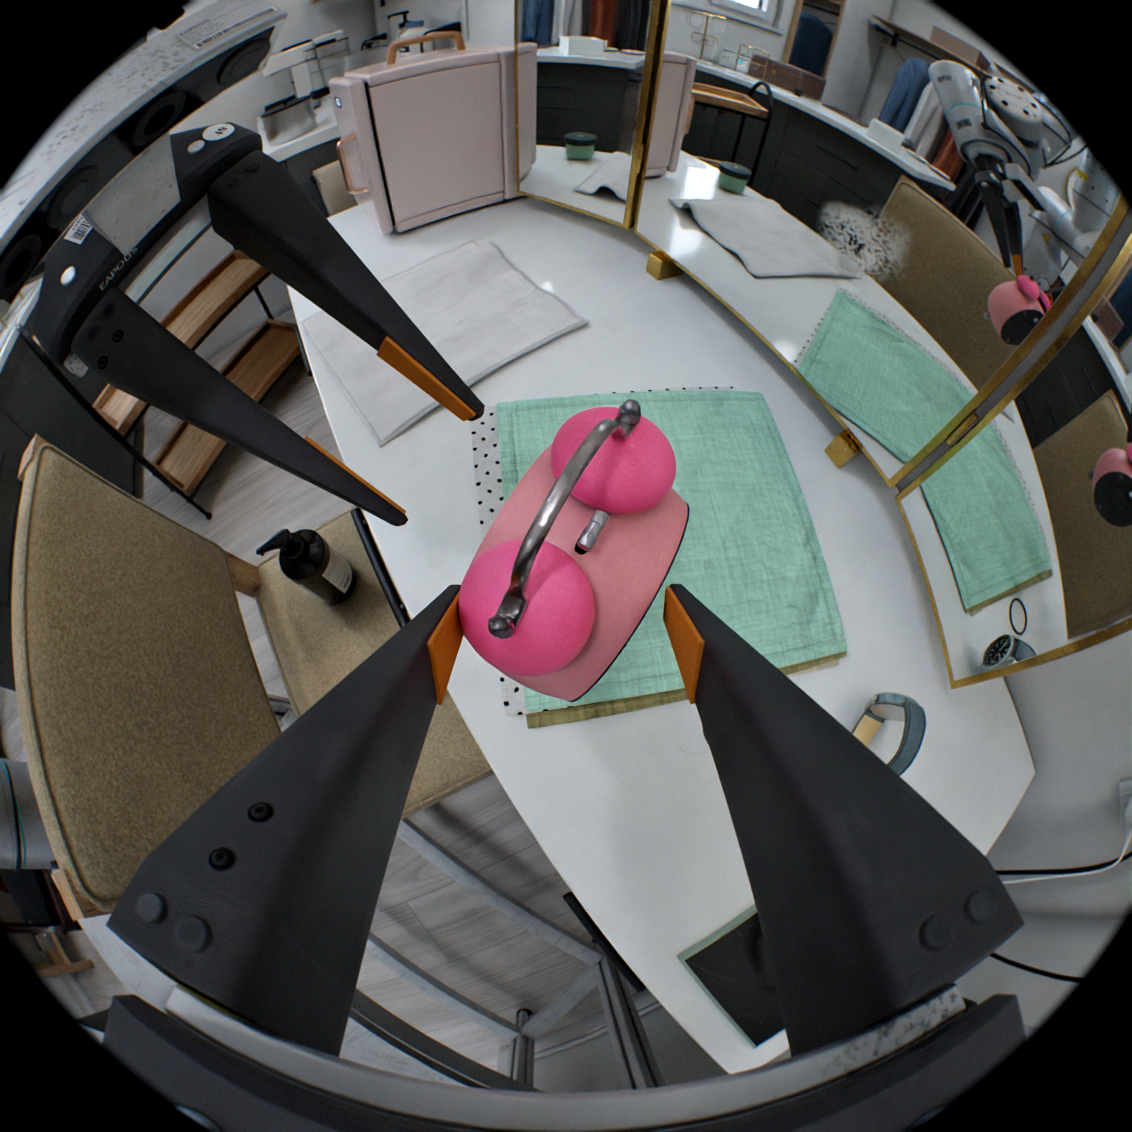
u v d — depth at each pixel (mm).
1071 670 228
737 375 430
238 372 1235
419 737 85
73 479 262
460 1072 217
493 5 338
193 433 1146
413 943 806
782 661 325
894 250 222
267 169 78
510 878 889
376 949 689
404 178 433
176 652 346
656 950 248
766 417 408
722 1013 221
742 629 334
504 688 316
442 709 572
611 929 256
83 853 124
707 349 442
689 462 383
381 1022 240
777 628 334
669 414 401
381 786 63
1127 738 144
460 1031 704
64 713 170
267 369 1234
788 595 344
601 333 443
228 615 475
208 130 60
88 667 214
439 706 573
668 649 327
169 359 79
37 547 194
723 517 366
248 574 598
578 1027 701
